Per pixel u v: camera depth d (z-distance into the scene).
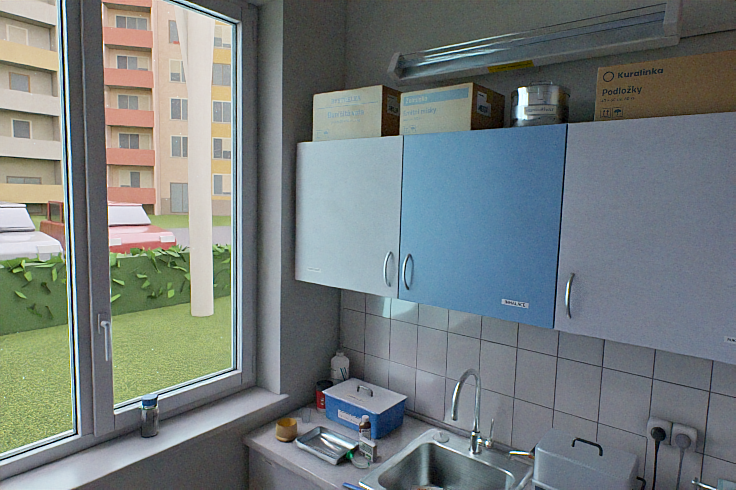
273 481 1.815
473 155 1.473
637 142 1.190
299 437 1.808
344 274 1.846
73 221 1.488
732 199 1.078
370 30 2.102
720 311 1.104
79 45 1.460
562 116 1.430
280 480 1.787
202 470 1.762
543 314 1.366
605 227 1.248
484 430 1.861
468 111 1.515
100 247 1.538
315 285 2.167
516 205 1.396
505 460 1.738
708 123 1.097
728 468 1.374
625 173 1.211
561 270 1.326
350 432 1.916
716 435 1.387
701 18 1.356
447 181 1.536
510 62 1.568
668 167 1.152
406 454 1.760
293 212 2.020
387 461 1.706
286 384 2.072
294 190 2.014
